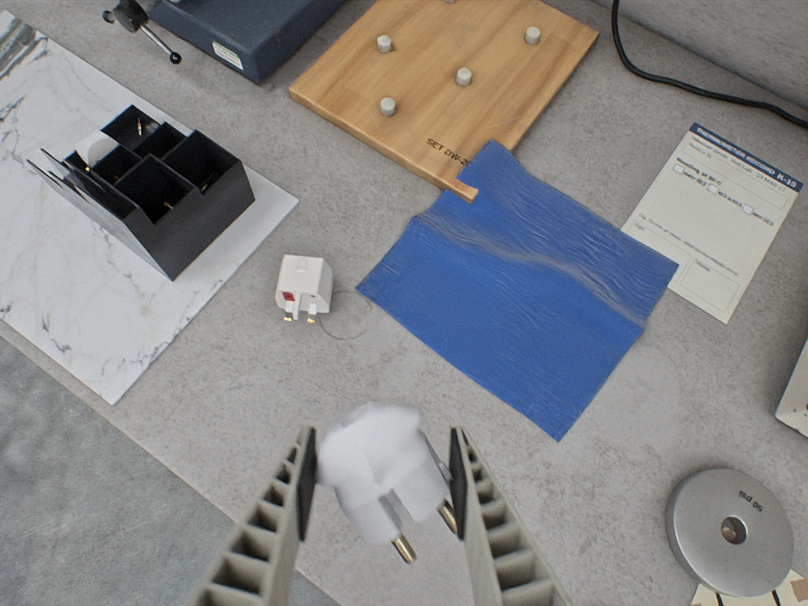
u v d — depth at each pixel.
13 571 1.256
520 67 0.672
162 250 0.519
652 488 0.515
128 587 1.255
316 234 0.595
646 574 0.488
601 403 0.543
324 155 0.633
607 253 0.600
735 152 0.662
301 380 0.537
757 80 0.722
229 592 0.126
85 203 0.513
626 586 0.484
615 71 0.701
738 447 0.533
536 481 0.513
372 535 0.175
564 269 0.575
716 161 0.656
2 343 1.446
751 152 0.664
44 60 0.661
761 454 0.532
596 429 0.533
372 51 0.670
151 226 0.487
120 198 0.479
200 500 1.329
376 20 0.689
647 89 0.693
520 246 0.599
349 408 0.529
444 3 0.705
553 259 0.594
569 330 0.567
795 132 0.679
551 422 0.531
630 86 0.693
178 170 0.562
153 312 0.552
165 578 1.265
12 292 0.553
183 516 1.315
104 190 0.502
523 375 0.547
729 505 0.496
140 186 0.531
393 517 0.175
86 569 1.264
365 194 0.617
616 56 0.710
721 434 0.537
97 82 0.653
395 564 0.481
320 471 0.180
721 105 0.689
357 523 0.177
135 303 0.555
